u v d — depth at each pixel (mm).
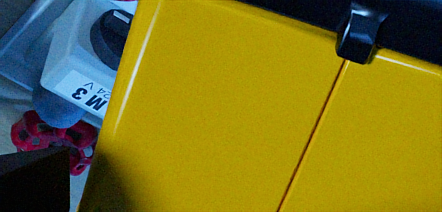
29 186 106
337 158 86
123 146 86
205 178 87
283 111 83
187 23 79
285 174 87
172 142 85
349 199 88
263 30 79
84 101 476
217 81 82
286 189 88
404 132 84
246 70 81
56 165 118
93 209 90
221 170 87
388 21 78
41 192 111
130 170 87
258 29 79
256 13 78
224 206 89
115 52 459
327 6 77
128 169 87
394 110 83
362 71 81
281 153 86
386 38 79
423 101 82
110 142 86
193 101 83
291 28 79
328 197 88
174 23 79
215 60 81
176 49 80
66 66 456
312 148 85
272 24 79
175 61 81
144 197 89
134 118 84
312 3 77
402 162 86
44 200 113
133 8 502
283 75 81
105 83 464
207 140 85
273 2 77
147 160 87
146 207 90
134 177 88
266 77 81
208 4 78
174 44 80
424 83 81
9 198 98
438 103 82
